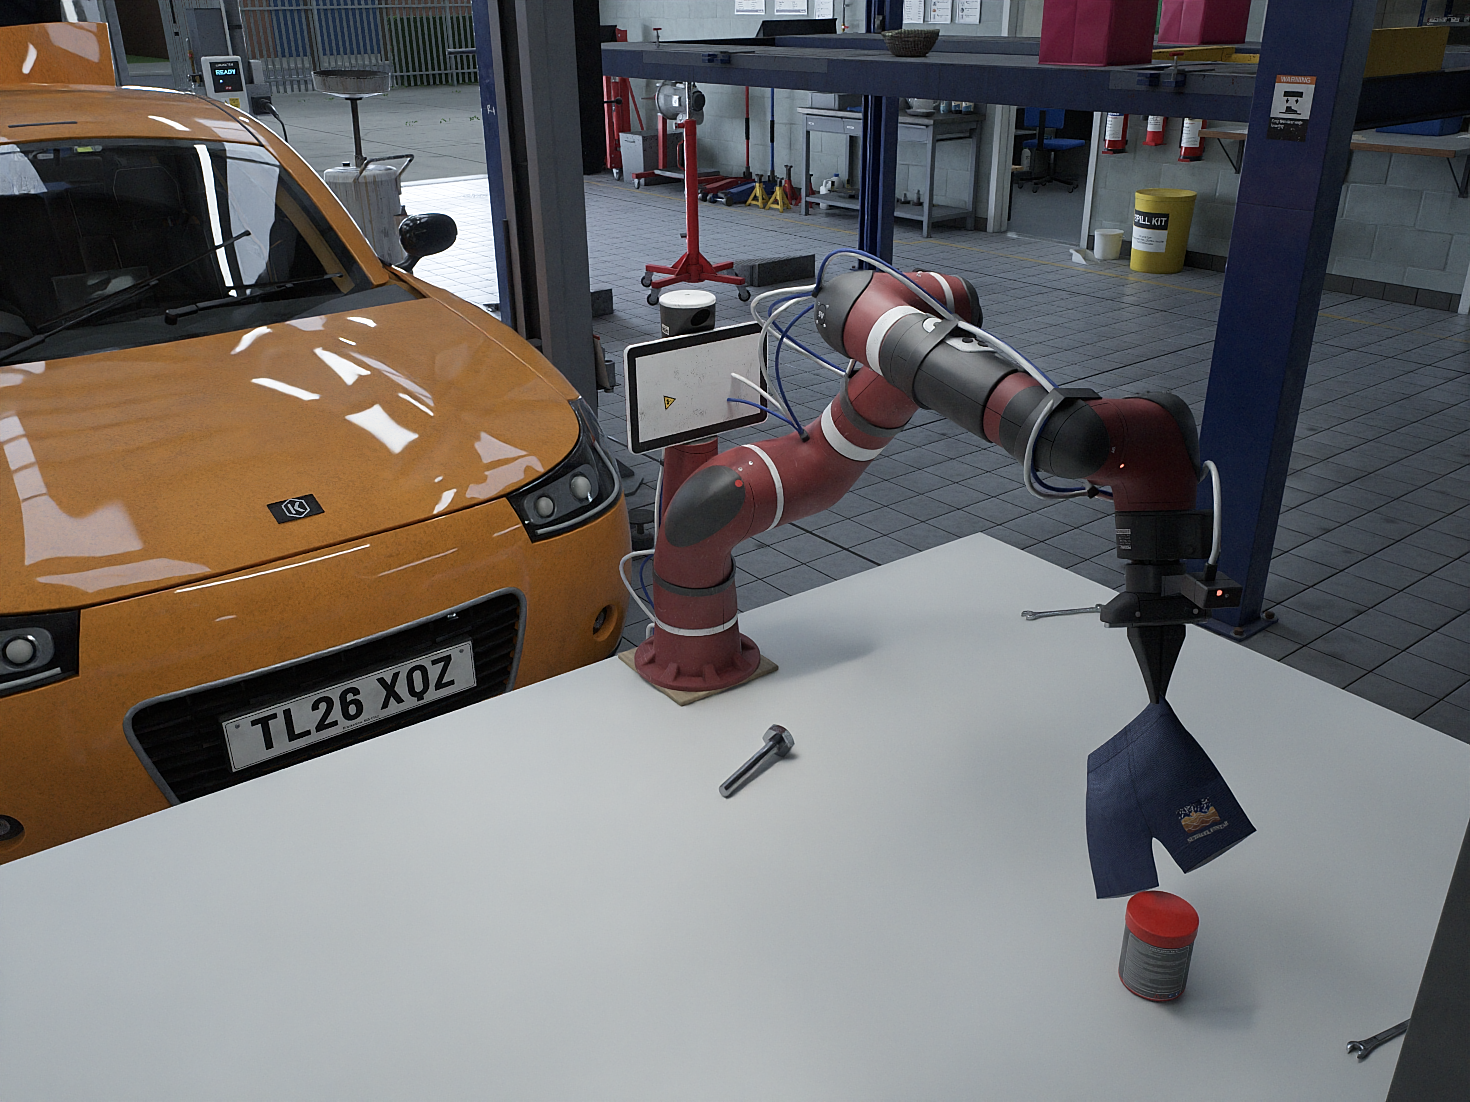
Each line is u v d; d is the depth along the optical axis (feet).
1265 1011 4.383
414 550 8.266
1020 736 6.020
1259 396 11.387
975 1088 4.092
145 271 11.248
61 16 16.227
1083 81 12.858
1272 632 12.251
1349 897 4.925
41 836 7.447
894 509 15.295
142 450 8.324
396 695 8.313
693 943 4.736
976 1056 4.215
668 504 6.224
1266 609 12.706
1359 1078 4.109
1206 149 27.280
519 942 4.754
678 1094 4.086
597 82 14.193
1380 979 4.516
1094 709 6.236
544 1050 4.264
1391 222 24.587
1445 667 11.574
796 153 37.950
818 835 5.333
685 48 19.045
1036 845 5.251
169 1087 4.140
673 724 6.161
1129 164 28.903
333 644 7.961
